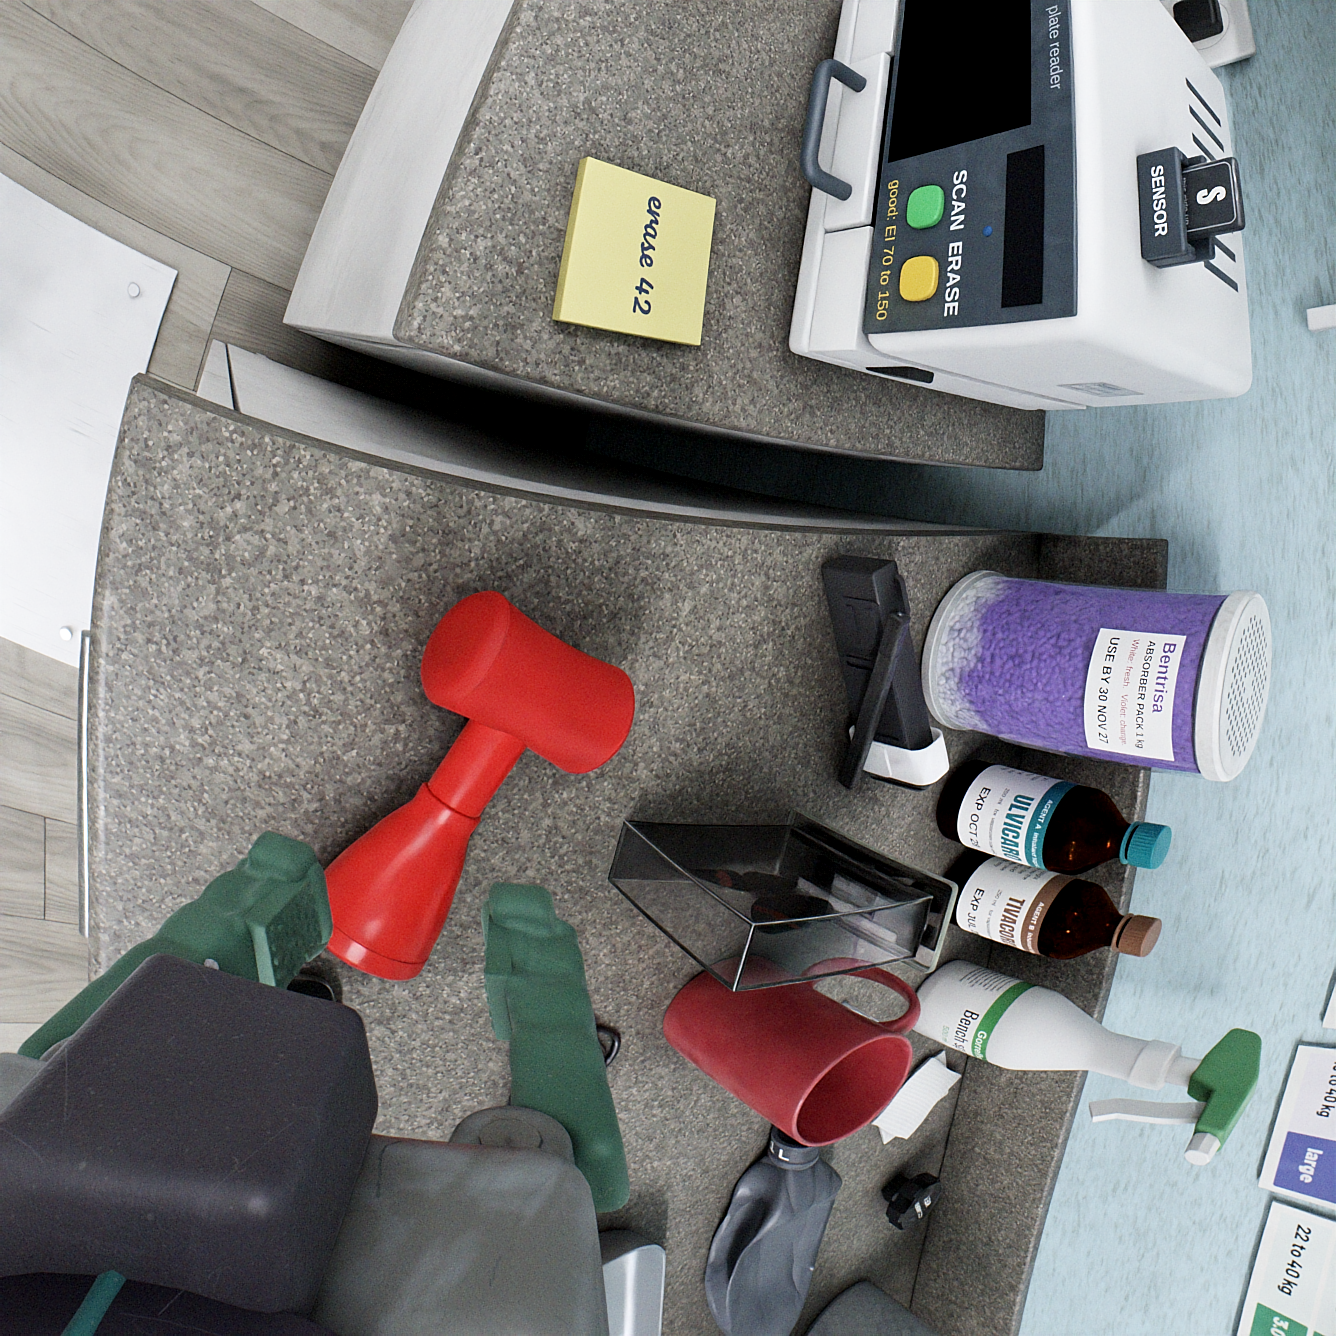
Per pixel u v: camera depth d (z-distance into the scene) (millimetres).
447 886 124
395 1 1069
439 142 385
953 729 365
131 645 114
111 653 106
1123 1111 112
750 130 416
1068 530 496
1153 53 410
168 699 113
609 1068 118
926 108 385
